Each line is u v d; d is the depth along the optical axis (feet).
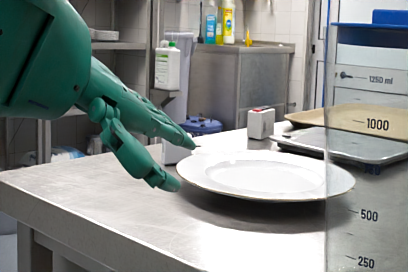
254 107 16.810
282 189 2.652
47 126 11.109
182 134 1.995
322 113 4.993
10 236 11.099
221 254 1.958
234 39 18.192
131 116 1.733
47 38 1.424
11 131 13.088
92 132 14.887
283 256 1.970
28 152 12.980
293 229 2.237
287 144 3.540
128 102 1.711
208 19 17.361
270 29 18.663
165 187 1.718
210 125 15.474
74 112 12.643
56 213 2.380
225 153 3.115
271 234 2.171
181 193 2.620
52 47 1.449
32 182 2.661
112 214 2.292
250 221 2.300
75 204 2.387
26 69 1.435
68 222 2.326
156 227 2.177
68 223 2.326
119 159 1.618
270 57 17.152
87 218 2.240
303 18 17.797
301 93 18.026
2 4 1.307
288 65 17.965
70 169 2.918
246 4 19.242
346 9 16.414
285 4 18.202
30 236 2.728
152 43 14.208
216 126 15.557
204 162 2.918
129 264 2.082
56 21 1.428
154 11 14.139
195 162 2.893
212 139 3.856
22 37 1.367
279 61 17.549
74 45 1.504
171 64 13.878
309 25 17.805
